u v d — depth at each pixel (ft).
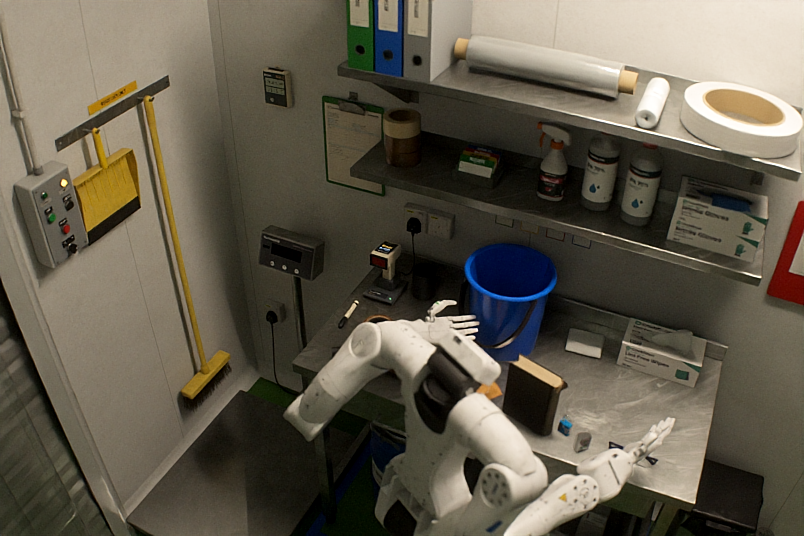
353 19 5.948
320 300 9.581
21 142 5.979
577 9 6.014
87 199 6.807
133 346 8.218
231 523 8.574
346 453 8.896
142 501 8.770
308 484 9.091
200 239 8.905
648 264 7.069
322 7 7.140
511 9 6.287
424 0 5.570
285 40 7.564
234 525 8.552
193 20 7.627
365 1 5.804
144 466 8.983
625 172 6.652
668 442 6.278
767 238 6.313
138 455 8.808
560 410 6.622
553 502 5.036
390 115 6.985
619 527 7.957
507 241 7.709
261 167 8.744
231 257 9.655
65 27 6.049
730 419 7.610
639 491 5.934
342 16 7.098
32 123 6.035
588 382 6.908
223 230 9.314
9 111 5.756
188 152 8.225
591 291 7.563
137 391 8.492
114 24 6.592
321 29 7.292
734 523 7.045
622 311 7.518
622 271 7.254
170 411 9.243
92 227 6.921
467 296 7.962
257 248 9.587
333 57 7.418
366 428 9.228
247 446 9.570
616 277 7.326
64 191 6.306
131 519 8.538
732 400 7.463
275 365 10.867
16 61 5.665
